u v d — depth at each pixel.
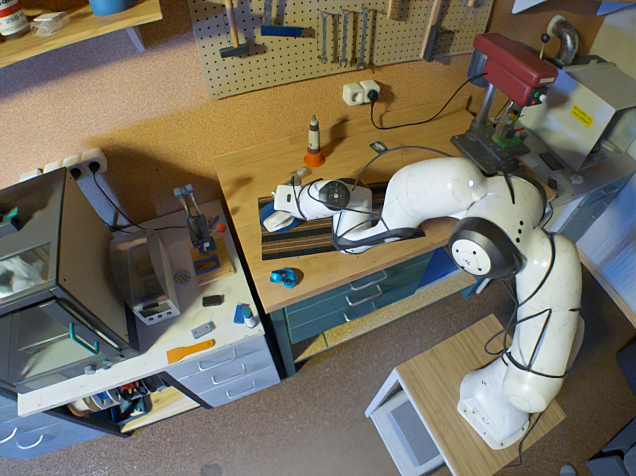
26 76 0.780
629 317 1.874
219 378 1.286
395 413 1.386
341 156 1.356
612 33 1.470
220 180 1.269
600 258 1.899
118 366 0.996
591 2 1.359
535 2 1.136
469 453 0.829
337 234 0.849
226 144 1.246
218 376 1.266
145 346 1.039
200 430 1.545
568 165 1.524
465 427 0.870
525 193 0.535
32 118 0.868
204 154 1.238
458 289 1.811
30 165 0.965
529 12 1.291
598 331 1.844
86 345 0.770
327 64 1.133
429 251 1.198
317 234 1.121
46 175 0.844
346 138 1.425
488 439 0.841
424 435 1.331
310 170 1.305
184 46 0.925
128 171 1.152
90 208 0.978
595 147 1.582
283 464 1.469
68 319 0.727
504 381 0.628
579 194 1.407
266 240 1.104
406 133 1.455
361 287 1.100
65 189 0.830
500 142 1.245
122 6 0.651
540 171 1.487
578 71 1.397
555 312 0.520
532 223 0.523
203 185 1.344
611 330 1.845
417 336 1.849
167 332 1.070
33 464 1.376
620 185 1.646
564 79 1.388
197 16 0.855
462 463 0.815
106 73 0.883
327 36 1.053
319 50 1.081
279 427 1.567
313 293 1.024
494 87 1.198
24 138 0.896
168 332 1.070
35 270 1.035
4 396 0.880
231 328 1.086
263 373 1.440
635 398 1.591
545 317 0.534
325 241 1.105
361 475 1.444
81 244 0.839
